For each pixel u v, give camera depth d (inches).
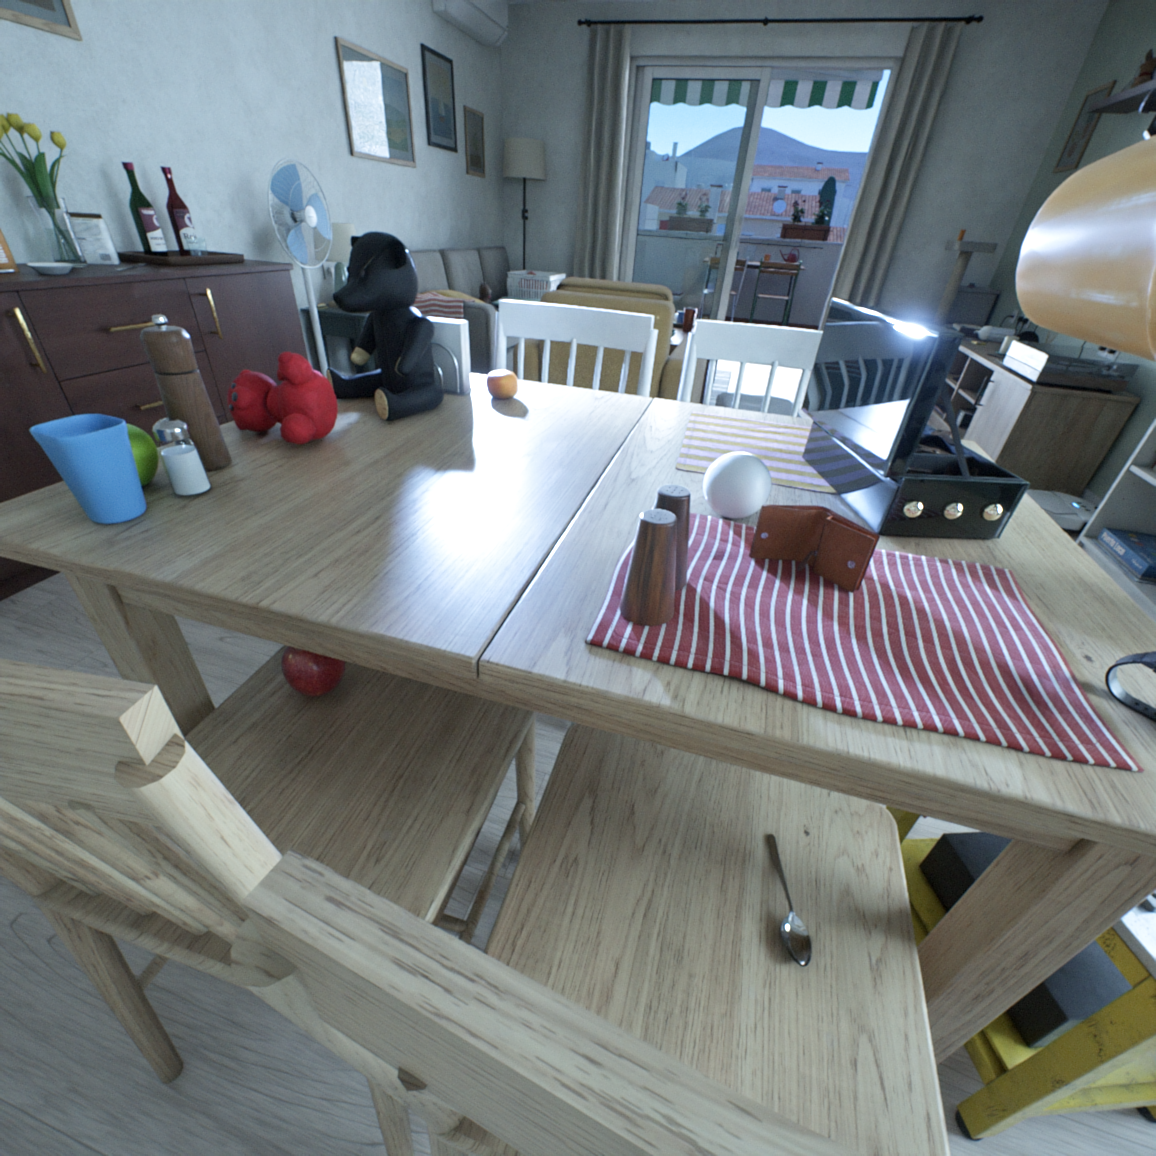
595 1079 5.04
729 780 27.52
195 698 30.25
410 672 21.93
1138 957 21.48
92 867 15.71
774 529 22.28
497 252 176.60
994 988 21.25
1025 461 106.83
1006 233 164.06
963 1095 31.53
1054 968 19.69
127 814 9.82
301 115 108.48
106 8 75.04
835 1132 16.92
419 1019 5.54
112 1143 28.01
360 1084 30.44
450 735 28.87
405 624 18.25
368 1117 29.35
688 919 21.88
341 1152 28.21
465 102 162.02
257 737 28.05
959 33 142.12
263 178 103.23
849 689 16.68
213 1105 29.40
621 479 29.62
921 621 19.97
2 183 68.50
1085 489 107.17
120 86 78.41
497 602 19.58
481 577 20.87
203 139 91.12
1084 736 15.61
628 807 25.92
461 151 165.20
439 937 5.95
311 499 25.51
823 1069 18.18
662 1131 4.78
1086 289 11.30
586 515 25.76
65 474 21.08
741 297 280.24
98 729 8.43
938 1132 17.06
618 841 24.47
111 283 66.47
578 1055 5.18
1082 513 94.75
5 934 35.50
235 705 29.73
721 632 18.70
